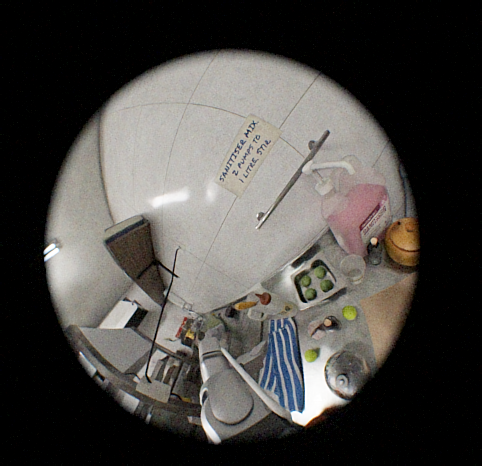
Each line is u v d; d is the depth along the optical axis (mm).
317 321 154
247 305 284
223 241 403
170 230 450
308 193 211
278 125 125
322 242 267
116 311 721
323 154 127
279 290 410
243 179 247
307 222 262
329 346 95
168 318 1607
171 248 541
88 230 348
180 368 737
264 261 409
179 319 1739
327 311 160
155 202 366
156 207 383
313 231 270
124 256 343
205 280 646
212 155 218
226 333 378
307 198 220
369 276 85
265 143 168
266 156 190
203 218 361
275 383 116
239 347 342
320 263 259
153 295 925
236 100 97
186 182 286
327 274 220
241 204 296
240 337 419
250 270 465
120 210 494
